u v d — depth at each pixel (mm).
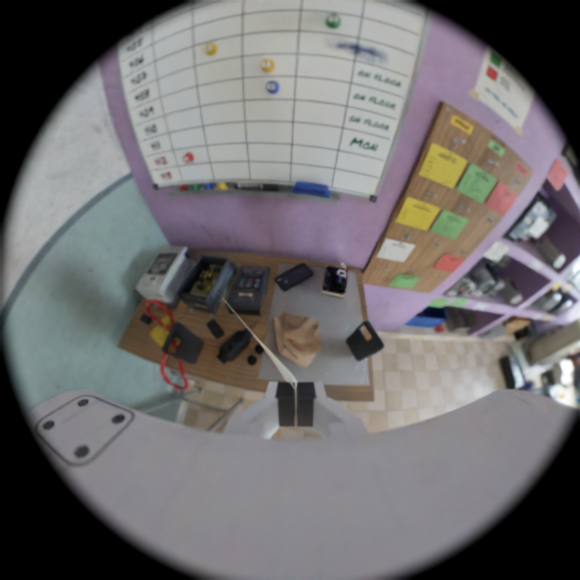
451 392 1069
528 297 708
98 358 363
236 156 390
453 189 365
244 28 128
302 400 70
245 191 418
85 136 179
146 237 566
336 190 452
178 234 660
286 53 184
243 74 220
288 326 483
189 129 317
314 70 214
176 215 576
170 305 516
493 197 329
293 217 561
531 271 688
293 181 444
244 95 262
